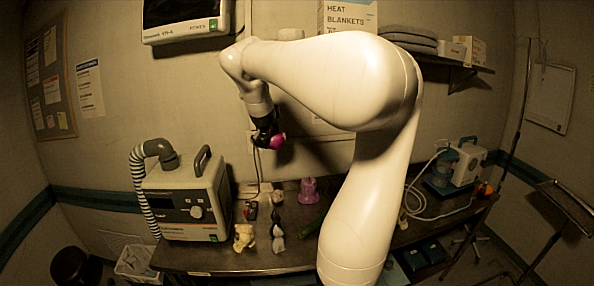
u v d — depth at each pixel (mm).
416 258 1052
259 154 905
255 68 295
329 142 944
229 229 674
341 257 191
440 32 842
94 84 631
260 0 683
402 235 655
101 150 743
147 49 655
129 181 830
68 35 492
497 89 1057
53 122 590
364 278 190
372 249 184
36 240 405
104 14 534
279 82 232
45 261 412
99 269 927
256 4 686
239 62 376
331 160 980
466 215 687
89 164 746
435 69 910
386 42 141
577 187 438
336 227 207
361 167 221
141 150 549
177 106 766
